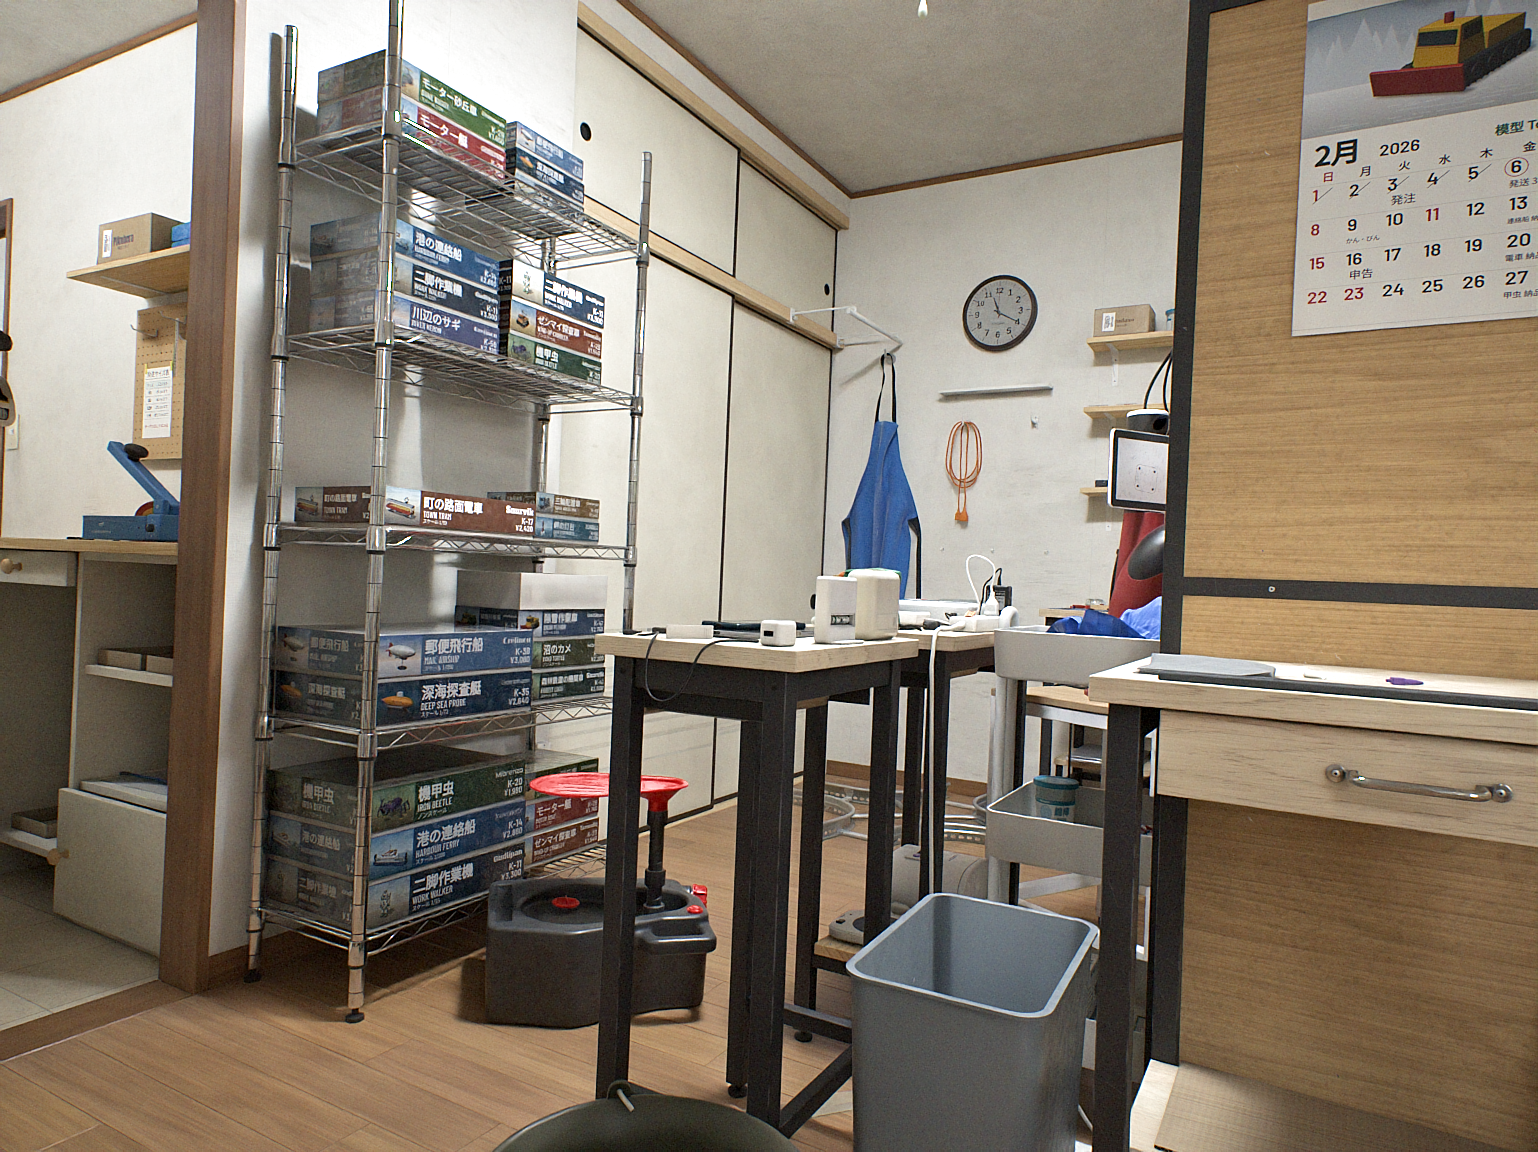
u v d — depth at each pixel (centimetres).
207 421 181.4
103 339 317.7
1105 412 340.6
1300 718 85.0
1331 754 85.1
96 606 215.8
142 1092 146.9
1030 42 289.2
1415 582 119.0
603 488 279.0
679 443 310.6
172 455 292.1
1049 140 351.2
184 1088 148.3
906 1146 108.0
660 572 304.2
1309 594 124.2
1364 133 122.3
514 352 206.8
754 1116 112.9
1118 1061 93.7
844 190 398.1
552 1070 157.3
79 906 206.9
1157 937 127.5
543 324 214.1
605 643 123.4
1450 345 117.8
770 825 112.7
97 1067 153.5
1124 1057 93.5
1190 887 130.7
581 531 229.8
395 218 171.9
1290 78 126.9
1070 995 115.8
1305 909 124.0
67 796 210.3
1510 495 114.6
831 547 407.2
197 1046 161.0
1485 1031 114.8
